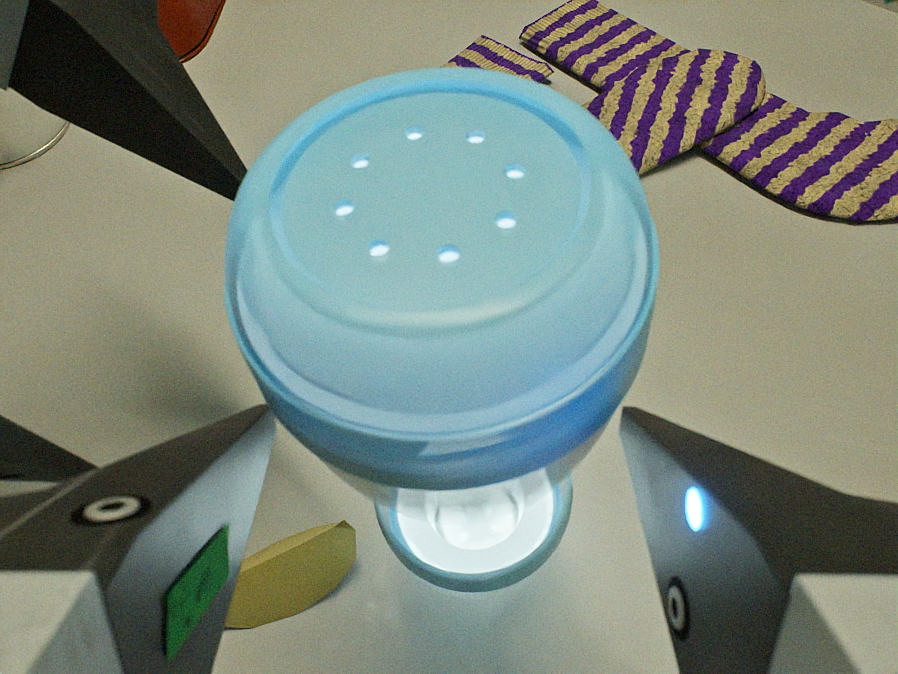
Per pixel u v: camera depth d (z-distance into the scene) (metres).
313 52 0.412
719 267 0.302
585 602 0.229
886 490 0.243
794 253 0.303
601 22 0.394
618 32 0.387
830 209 0.308
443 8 0.428
